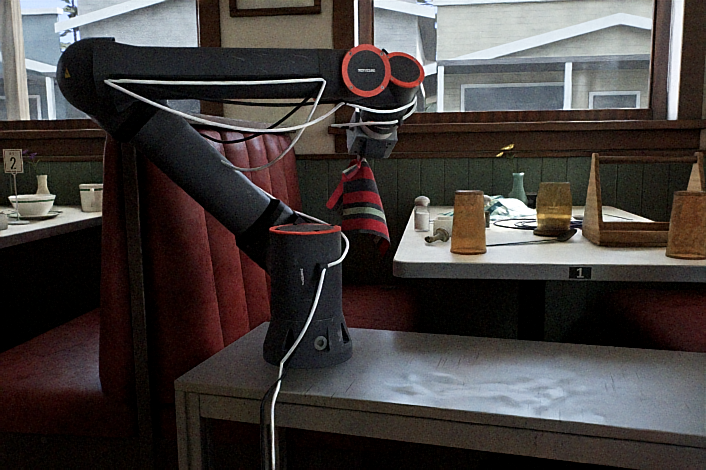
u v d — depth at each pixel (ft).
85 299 8.688
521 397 2.819
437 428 2.739
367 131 3.977
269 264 3.384
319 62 3.144
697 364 3.213
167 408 4.374
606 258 4.025
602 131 7.454
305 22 7.777
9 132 8.326
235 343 3.648
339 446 4.201
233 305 5.046
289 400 2.915
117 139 3.405
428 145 7.747
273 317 3.341
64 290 8.712
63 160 8.413
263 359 3.367
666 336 5.655
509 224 5.810
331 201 4.532
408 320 6.313
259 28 7.863
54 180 8.505
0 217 5.791
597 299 7.765
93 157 8.350
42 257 8.687
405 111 3.821
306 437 4.224
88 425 4.432
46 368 4.904
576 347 3.504
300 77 3.126
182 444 3.115
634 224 4.978
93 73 2.847
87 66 2.885
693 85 7.247
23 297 8.811
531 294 5.711
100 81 2.864
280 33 7.837
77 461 4.521
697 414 2.621
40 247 8.670
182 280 4.284
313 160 7.996
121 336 4.331
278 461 4.068
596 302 7.771
